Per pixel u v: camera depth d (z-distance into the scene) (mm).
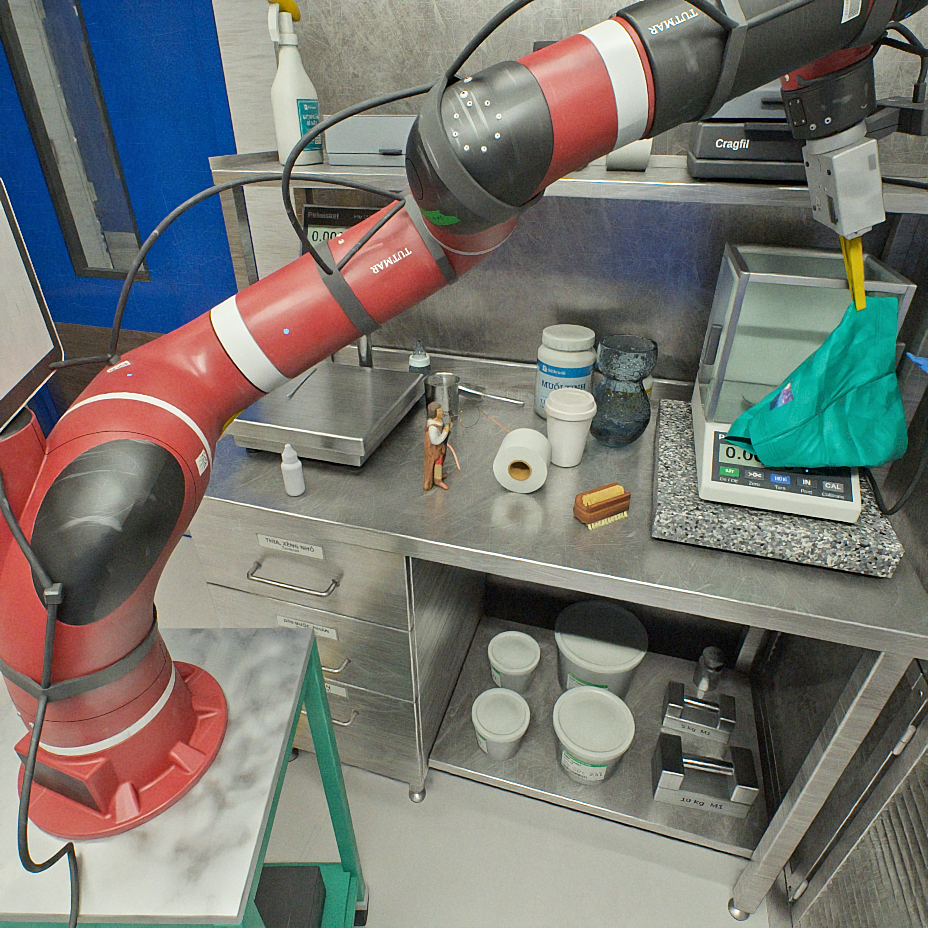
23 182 1681
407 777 1291
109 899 502
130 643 502
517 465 996
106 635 469
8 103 1565
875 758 891
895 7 436
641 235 1127
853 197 620
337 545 975
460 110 415
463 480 1012
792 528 794
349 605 1046
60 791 563
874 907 823
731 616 776
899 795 818
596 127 427
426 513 929
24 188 1691
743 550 822
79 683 477
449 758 1307
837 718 869
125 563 446
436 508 940
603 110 420
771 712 1427
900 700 855
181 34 1342
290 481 949
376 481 1009
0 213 449
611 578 803
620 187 825
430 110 422
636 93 419
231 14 1239
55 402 2126
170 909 496
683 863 1296
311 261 594
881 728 895
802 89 588
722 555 840
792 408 758
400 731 1204
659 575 804
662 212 1096
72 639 451
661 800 1215
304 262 596
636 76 413
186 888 510
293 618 1115
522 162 427
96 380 546
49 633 432
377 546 906
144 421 479
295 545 1006
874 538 774
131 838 546
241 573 1092
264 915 942
